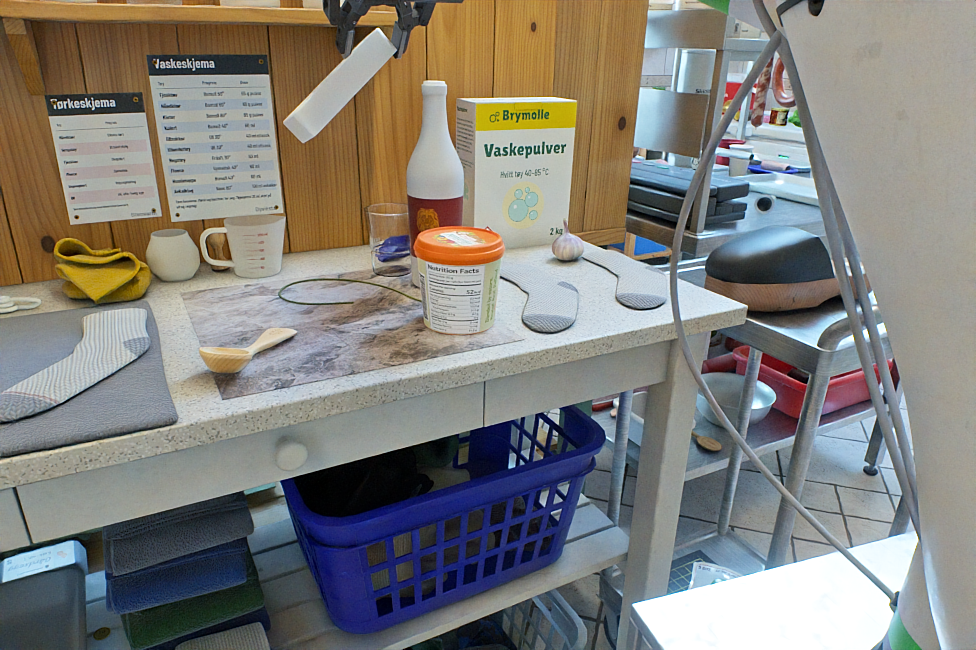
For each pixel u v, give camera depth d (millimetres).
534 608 1644
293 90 1081
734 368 2223
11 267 984
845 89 258
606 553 1203
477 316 846
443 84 922
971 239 247
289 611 1067
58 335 806
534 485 1031
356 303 949
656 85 4201
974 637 306
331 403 711
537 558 1130
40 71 899
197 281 1023
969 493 286
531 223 1230
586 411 1737
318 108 790
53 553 1357
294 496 924
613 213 1532
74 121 956
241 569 936
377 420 802
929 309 270
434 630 1044
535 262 1154
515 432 1487
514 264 1142
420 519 947
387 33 1001
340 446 791
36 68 869
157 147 1019
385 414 804
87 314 869
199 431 655
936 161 243
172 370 748
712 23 1283
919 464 316
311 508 984
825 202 381
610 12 1347
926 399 292
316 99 788
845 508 2028
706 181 1380
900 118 245
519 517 1055
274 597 1094
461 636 1482
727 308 962
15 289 976
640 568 1167
